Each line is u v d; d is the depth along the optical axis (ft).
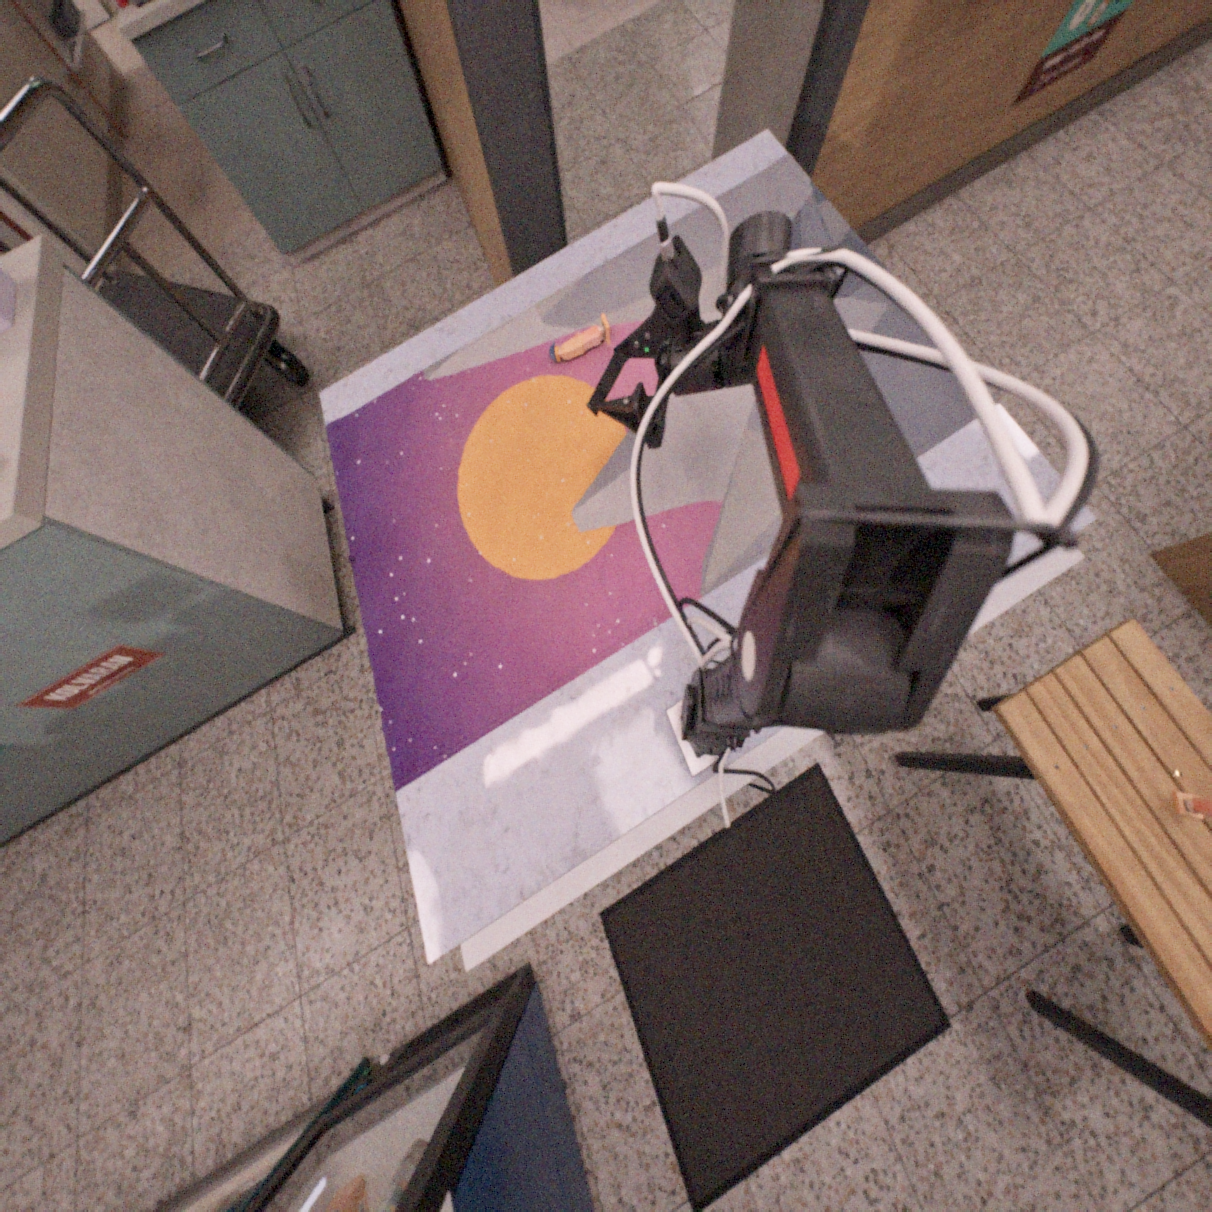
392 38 5.530
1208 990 2.177
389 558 2.339
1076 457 0.581
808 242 2.588
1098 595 4.094
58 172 7.057
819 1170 3.227
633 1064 3.546
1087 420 4.588
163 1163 3.768
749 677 0.732
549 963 3.821
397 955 3.992
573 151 6.916
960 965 3.458
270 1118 3.761
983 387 0.567
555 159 3.317
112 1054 4.064
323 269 6.883
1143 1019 3.234
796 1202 3.195
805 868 3.758
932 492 0.527
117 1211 3.712
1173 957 2.228
